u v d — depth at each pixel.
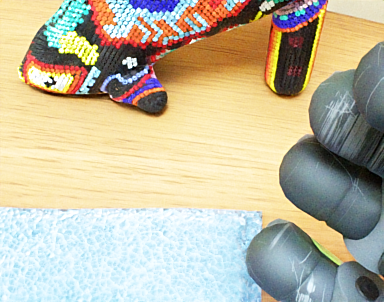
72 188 0.195
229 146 0.216
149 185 0.201
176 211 0.183
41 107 0.216
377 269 0.092
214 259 0.174
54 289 0.161
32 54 0.201
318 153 0.091
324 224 0.200
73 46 0.191
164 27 0.183
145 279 0.167
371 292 0.095
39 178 0.196
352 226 0.090
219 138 0.218
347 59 0.258
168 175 0.204
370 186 0.089
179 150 0.212
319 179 0.090
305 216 0.201
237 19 0.184
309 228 0.198
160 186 0.201
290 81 0.224
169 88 0.231
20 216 0.174
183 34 0.189
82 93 0.215
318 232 0.197
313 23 0.194
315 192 0.090
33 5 0.253
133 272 0.168
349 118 0.075
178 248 0.175
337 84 0.077
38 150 0.203
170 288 0.166
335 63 0.255
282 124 0.227
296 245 0.097
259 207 0.201
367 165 0.079
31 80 0.210
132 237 0.175
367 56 0.059
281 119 0.228
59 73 0.203
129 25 0.182
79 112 0.217
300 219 0.200
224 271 0.172
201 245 0.176
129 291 0.164
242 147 0.217
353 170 0.090
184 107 0.225
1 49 0.233
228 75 0.240
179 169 0.206
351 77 0.077
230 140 0.218
